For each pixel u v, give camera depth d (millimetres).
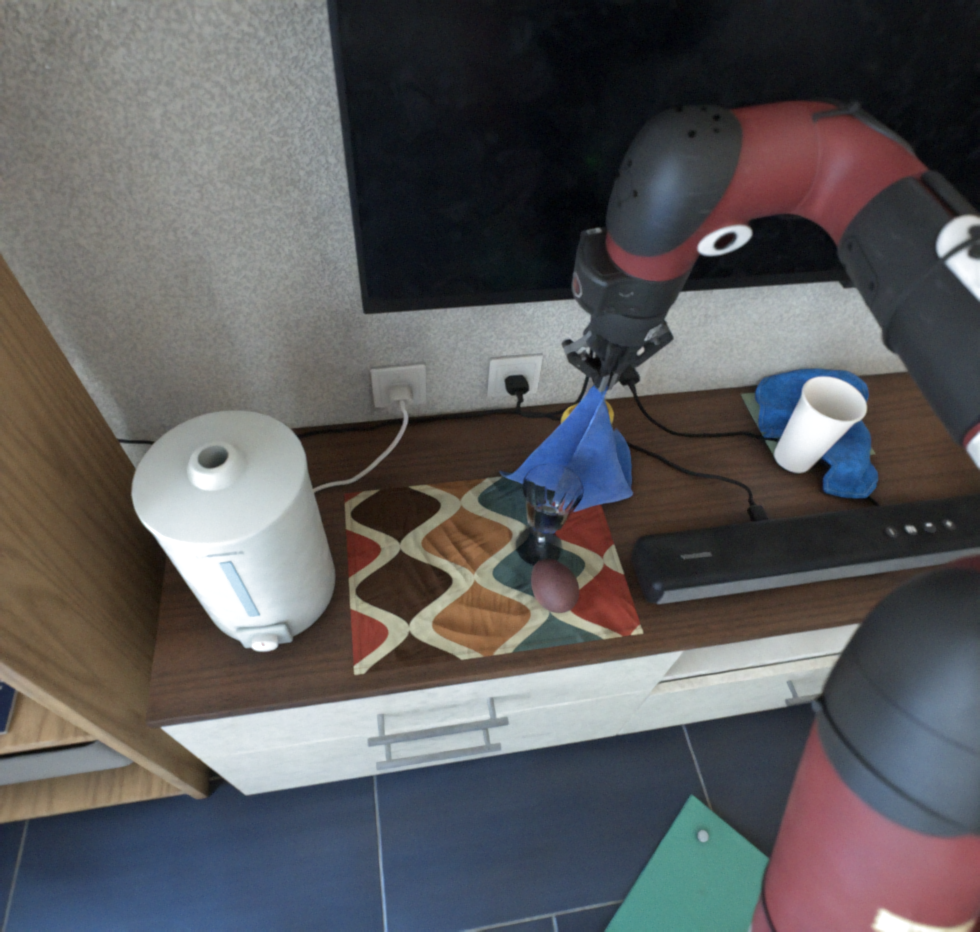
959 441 432
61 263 753
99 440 894
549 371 1037
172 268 783
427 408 1060
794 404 1111
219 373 927
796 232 799
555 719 1056
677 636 857
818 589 908
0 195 681
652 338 668
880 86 665
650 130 487
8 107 618
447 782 1217
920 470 1045
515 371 1011
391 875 1123
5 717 839
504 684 867
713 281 842
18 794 1118
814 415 922
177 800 1177
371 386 990
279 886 1106
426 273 759
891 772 311
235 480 648
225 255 781
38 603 701
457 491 979
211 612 772
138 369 897
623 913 1095
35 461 725
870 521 908
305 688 794
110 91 621
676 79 626
